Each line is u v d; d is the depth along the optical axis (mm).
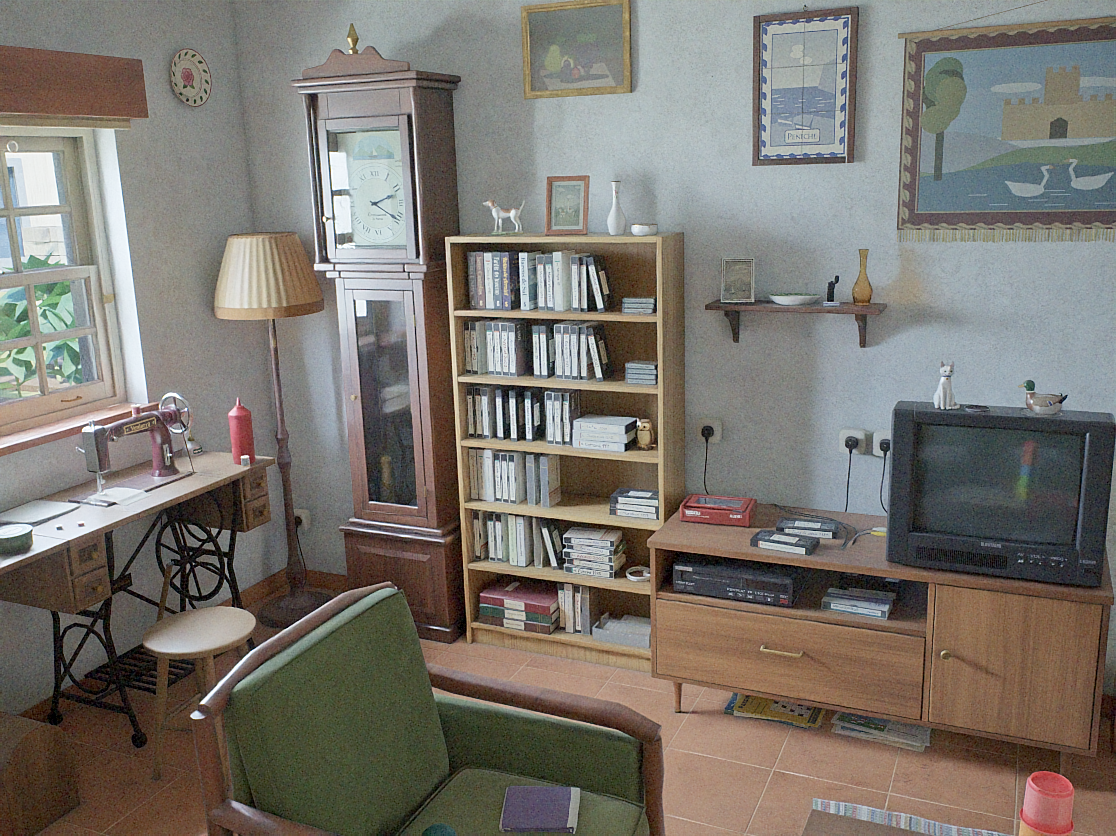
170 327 3939
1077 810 2890
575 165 3684
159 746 3163
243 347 4313
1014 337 3218
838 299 3412
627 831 2182
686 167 3522
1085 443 2743
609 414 3818
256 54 4131
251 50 4137
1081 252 3091
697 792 3029
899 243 3295
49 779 2960
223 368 4214
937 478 2920
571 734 2364
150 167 3798
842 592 3231
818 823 2144
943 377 2891
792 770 3122
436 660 3898
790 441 3585
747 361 3585
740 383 3613
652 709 3498
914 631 3028
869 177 3288
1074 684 2869
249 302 3871
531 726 2404
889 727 3301
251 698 1975
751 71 3365
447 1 3745
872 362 3412
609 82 3556
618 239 3404
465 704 2505
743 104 3398
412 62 3857
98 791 3130
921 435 2915
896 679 3076
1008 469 2835
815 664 3171
